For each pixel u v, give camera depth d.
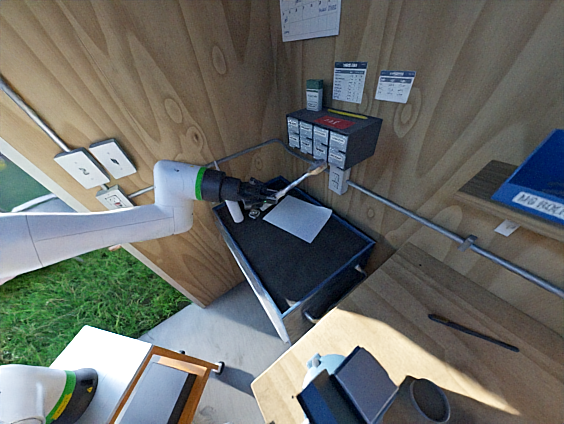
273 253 0.741
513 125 0.338
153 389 0.878
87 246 0.406
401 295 0.524
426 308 0.494
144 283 1.624
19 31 0.432
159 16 0.540
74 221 0.390
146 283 1.500
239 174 0.984
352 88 0.555
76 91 0.526
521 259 0.420
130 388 0.573
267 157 1.029
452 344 0.434
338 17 0.490
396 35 0.414
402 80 0.444
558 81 0.283
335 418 0.261
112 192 0.667
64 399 0.494
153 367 0.940
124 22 0.511
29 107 0.487
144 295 1.533
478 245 0.478
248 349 1.217
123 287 1.577
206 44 0.632
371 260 0.883
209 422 0.998
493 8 0.299
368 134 0.522
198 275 1.216
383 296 0.527
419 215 0.573
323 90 0.646
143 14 0.522
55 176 0.593
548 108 0.301
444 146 0.438
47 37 0.456
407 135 0.493
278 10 0.642
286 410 0.387
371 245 0.700
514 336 0.432
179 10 0.556
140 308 1.479
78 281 1.745
